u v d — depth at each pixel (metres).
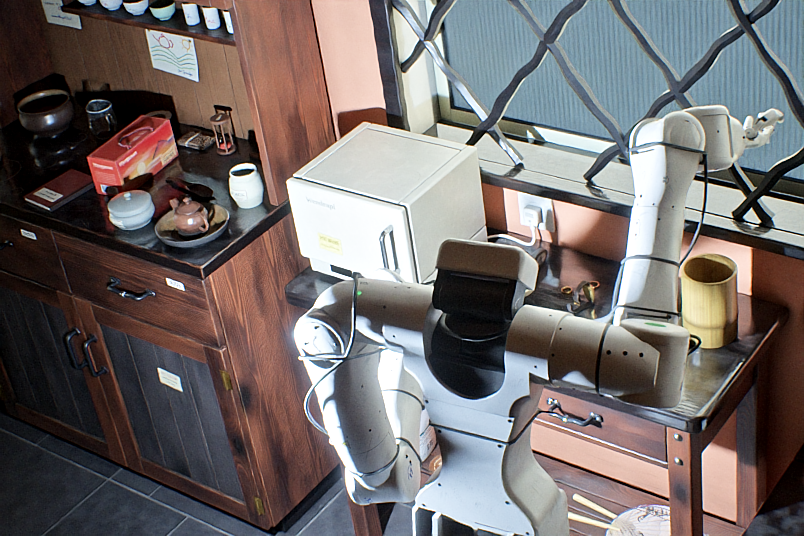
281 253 3.211
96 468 3.836
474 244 1.903
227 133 3.479
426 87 3.150
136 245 3.102
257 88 3.008
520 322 1.865
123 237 3.137
